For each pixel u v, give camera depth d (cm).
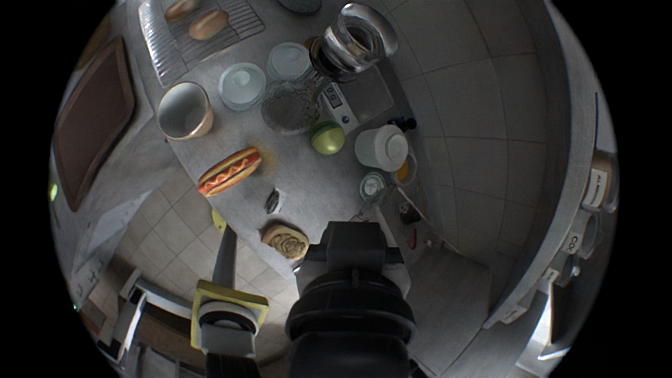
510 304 17.4
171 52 19.7
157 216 83.3
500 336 24.2
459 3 14.6
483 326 30.4
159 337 49.8
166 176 69.5
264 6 26.5
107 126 14.2
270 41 30.7
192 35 18.3
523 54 11.8
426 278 65.0
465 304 44.4
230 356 15.3
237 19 24.9
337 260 8.6
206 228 104.6
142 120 20.7
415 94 43.5
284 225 39.2
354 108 41.3
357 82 40.2
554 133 9.4
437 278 61.7
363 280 7.5
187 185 93.6
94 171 12.6
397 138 39.3
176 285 93.5
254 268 126.7
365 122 46.9
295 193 41.8
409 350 41.6
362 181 47.2
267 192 38.6
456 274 57.4
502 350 19.2
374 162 41.8
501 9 8.5
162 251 86.7
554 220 7.7
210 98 28.4
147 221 78.7
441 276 61.3
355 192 49.7
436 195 60.9
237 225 36.5
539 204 20.5
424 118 46.8
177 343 58.1
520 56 12.7
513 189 31.2
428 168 56.5
